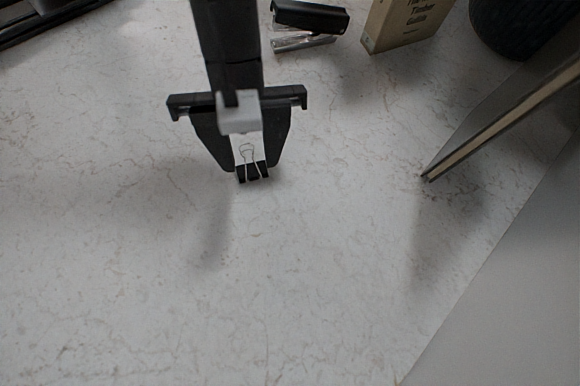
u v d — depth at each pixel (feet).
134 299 0.926
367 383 0.896
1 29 1.217
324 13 1.258
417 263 1.054
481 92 1.407
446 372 0.779
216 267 0.986
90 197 1.039
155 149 1.134
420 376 0.854
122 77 1.251
